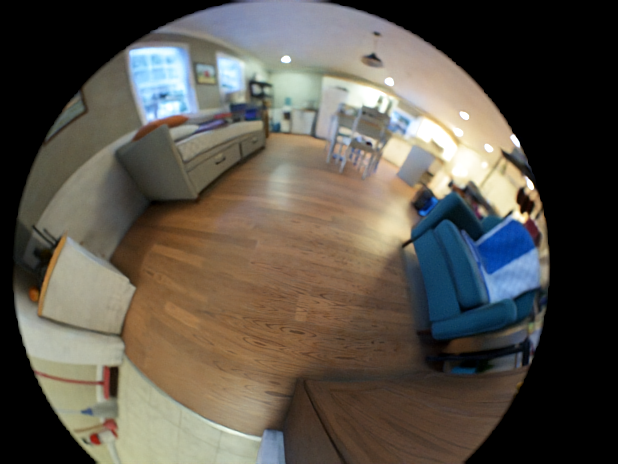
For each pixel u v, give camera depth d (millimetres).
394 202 1122
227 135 863
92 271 236
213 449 186
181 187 751
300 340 496
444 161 1450
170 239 730
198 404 316
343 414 153
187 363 407
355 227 824
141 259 646
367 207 972
